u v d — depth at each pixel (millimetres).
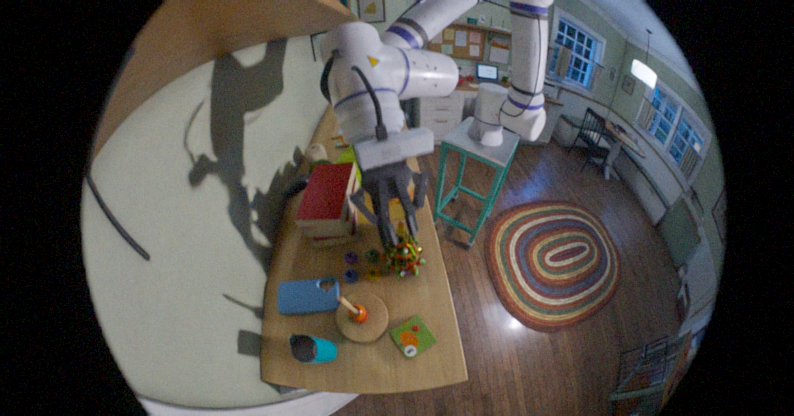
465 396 829
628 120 1782
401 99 2012
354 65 211
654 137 1273
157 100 87
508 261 1374
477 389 849
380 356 321
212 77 201
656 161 1325
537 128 696
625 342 724
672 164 941
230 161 313
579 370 754
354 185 526
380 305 372
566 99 2169
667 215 1213
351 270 411
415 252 388
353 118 248
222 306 242
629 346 677
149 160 103
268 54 382
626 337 749
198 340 154
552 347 931
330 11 203
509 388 816
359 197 305
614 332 833
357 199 297
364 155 207
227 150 299
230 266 293
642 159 1669
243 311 298
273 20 138
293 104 617
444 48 1771
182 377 81
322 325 357
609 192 1843
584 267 1261
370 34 216
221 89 241
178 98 133
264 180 455
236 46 189
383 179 305
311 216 399
